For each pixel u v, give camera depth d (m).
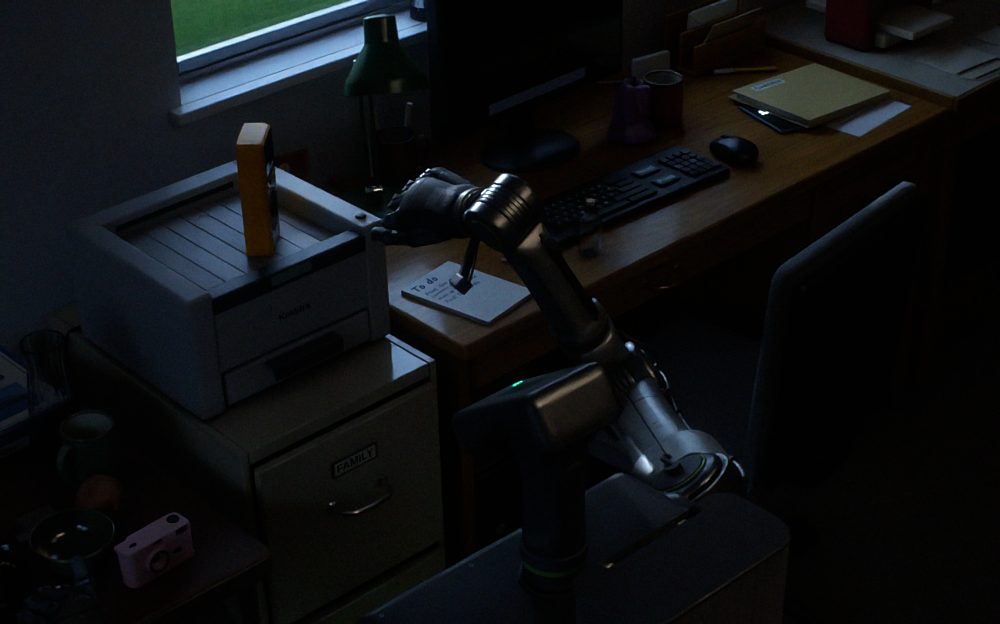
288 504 2.520
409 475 2.689
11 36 2.588
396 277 2.836
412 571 2.783
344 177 3.200
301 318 2.571
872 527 3.424
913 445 3.675
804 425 2.739
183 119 2.843
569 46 3.198
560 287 2.121
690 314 3.609
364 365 2.653
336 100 3.115
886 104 3.441
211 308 2.436
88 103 2.738
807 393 2.693
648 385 2.155
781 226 3.189
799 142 3.281
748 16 3.608
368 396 2.586
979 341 4.050
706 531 1.484
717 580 1.425
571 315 2.148
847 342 2.740
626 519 1.696
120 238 2.584
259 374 2.547
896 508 3.478
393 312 2.753
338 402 2.562
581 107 3.444
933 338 3.819
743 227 3.101
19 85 2.632
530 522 1.581
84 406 2.820
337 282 2.596
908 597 3.226
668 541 1.473
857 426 3.746
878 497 3.513
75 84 2.706
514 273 2.840
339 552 2.640
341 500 2.599
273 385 2.595
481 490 3.010
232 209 2.739
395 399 2.622
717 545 1.467
